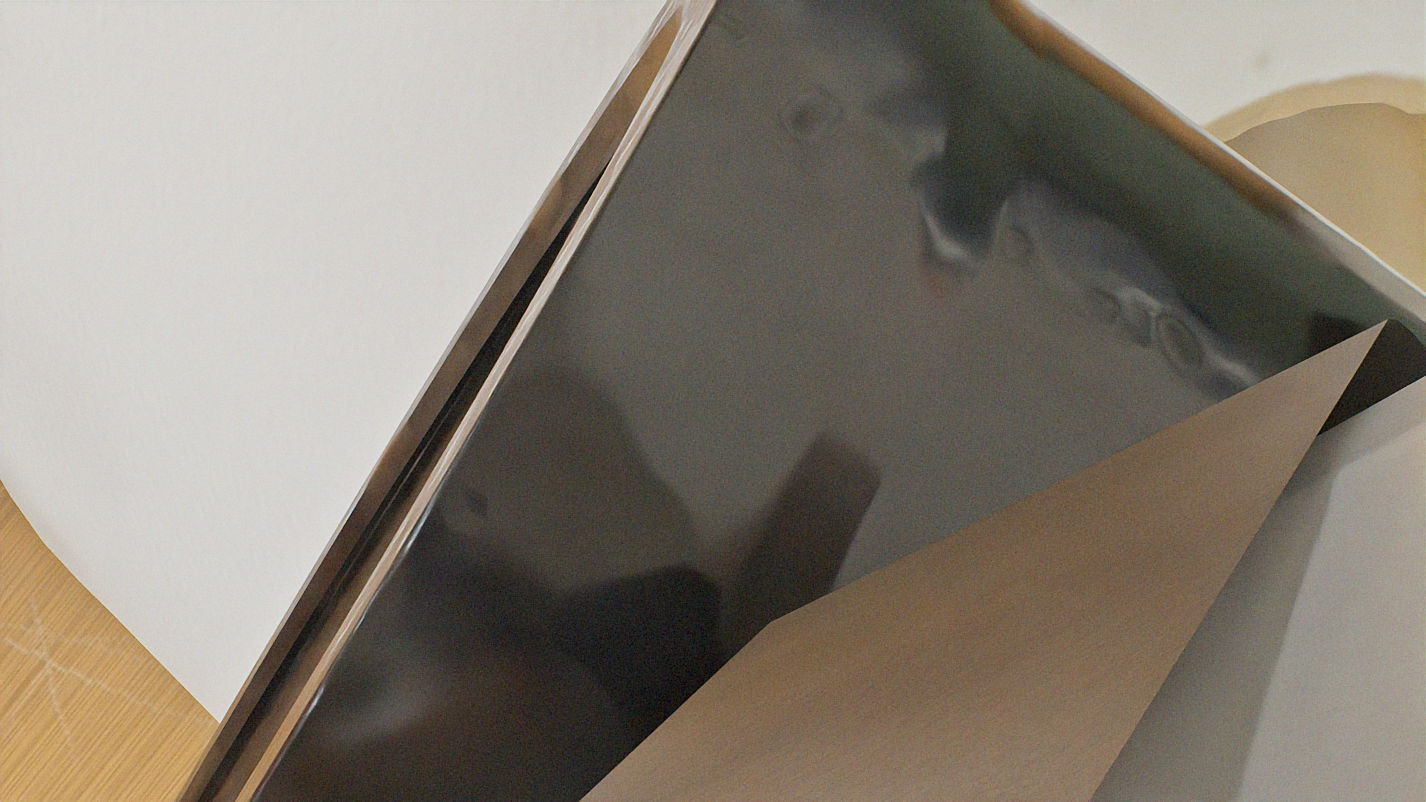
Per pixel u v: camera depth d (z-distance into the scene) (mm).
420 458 146
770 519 100
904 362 103
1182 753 64
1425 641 62
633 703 99
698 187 102
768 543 100
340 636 101
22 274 373
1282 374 77
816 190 104
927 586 73
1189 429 76
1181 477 69
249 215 340
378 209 327
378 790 98
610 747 98
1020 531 74
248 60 343
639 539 99
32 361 377
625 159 103
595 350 100
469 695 98
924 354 104
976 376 104
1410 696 61
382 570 100
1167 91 327
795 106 105
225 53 345
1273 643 66
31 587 420
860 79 107
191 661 376
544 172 314
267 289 338
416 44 328
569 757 98
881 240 104
